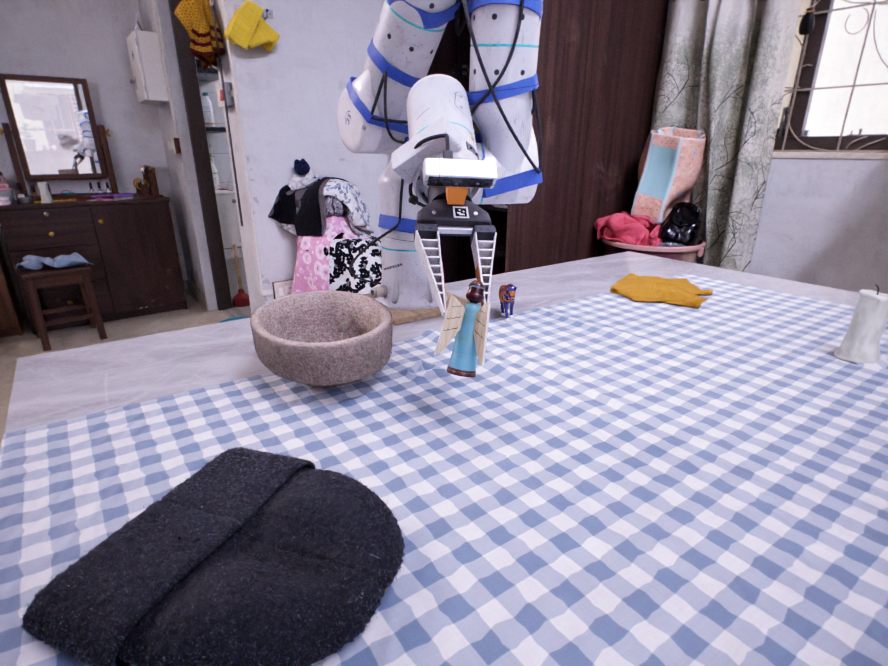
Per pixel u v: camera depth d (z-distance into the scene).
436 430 0.633
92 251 3.083
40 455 0.580
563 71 1.940
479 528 0.470
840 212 1.888
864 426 0.643
